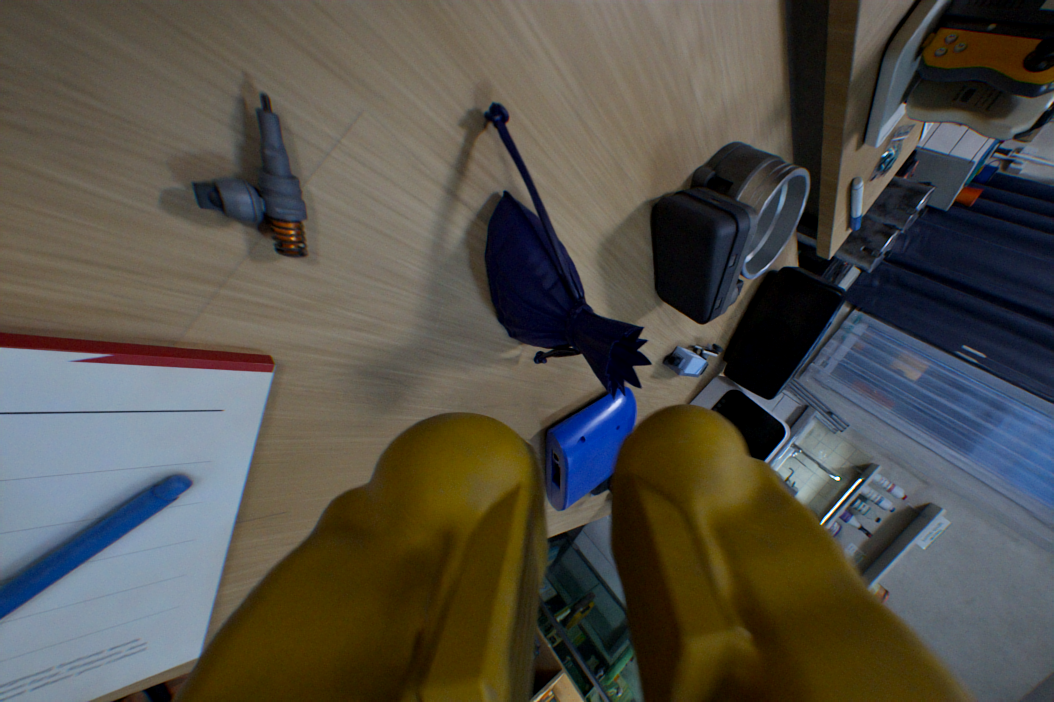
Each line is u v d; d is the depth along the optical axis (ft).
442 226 0.551
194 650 0.658
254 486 0.583
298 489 0.641
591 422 1.127
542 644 5.736
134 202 0.344
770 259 1.079
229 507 0.552
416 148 0.472
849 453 7.631
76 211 0.325
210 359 0.433
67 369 0.360
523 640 0.167
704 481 0.181
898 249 7.521
